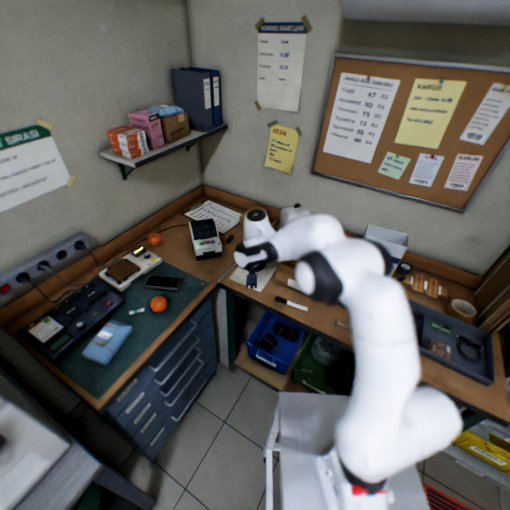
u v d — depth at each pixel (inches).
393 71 36.45
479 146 36.25
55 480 25.71
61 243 41.35
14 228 35.55
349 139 43.90
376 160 43.69
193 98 47.82
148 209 54.88
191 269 47.83
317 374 62.82
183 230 56.47
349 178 47.54
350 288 20.11
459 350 37.01
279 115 48.14
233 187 63.03
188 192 63.96
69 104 35.90
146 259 47.16
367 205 49.13
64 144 37.12
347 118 42.37
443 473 53.92
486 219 40.94
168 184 57.25
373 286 18.93
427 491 37.53
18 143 32.63
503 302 36.40
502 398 32.89
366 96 39.53
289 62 42.60
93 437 56.45
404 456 18.29
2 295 35.77
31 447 23.07
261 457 54.86
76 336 35.71
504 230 40.55
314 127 46.23
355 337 20.06
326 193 51.92
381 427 18.30
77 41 34.15
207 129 50.54
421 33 33.46
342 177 48.08
